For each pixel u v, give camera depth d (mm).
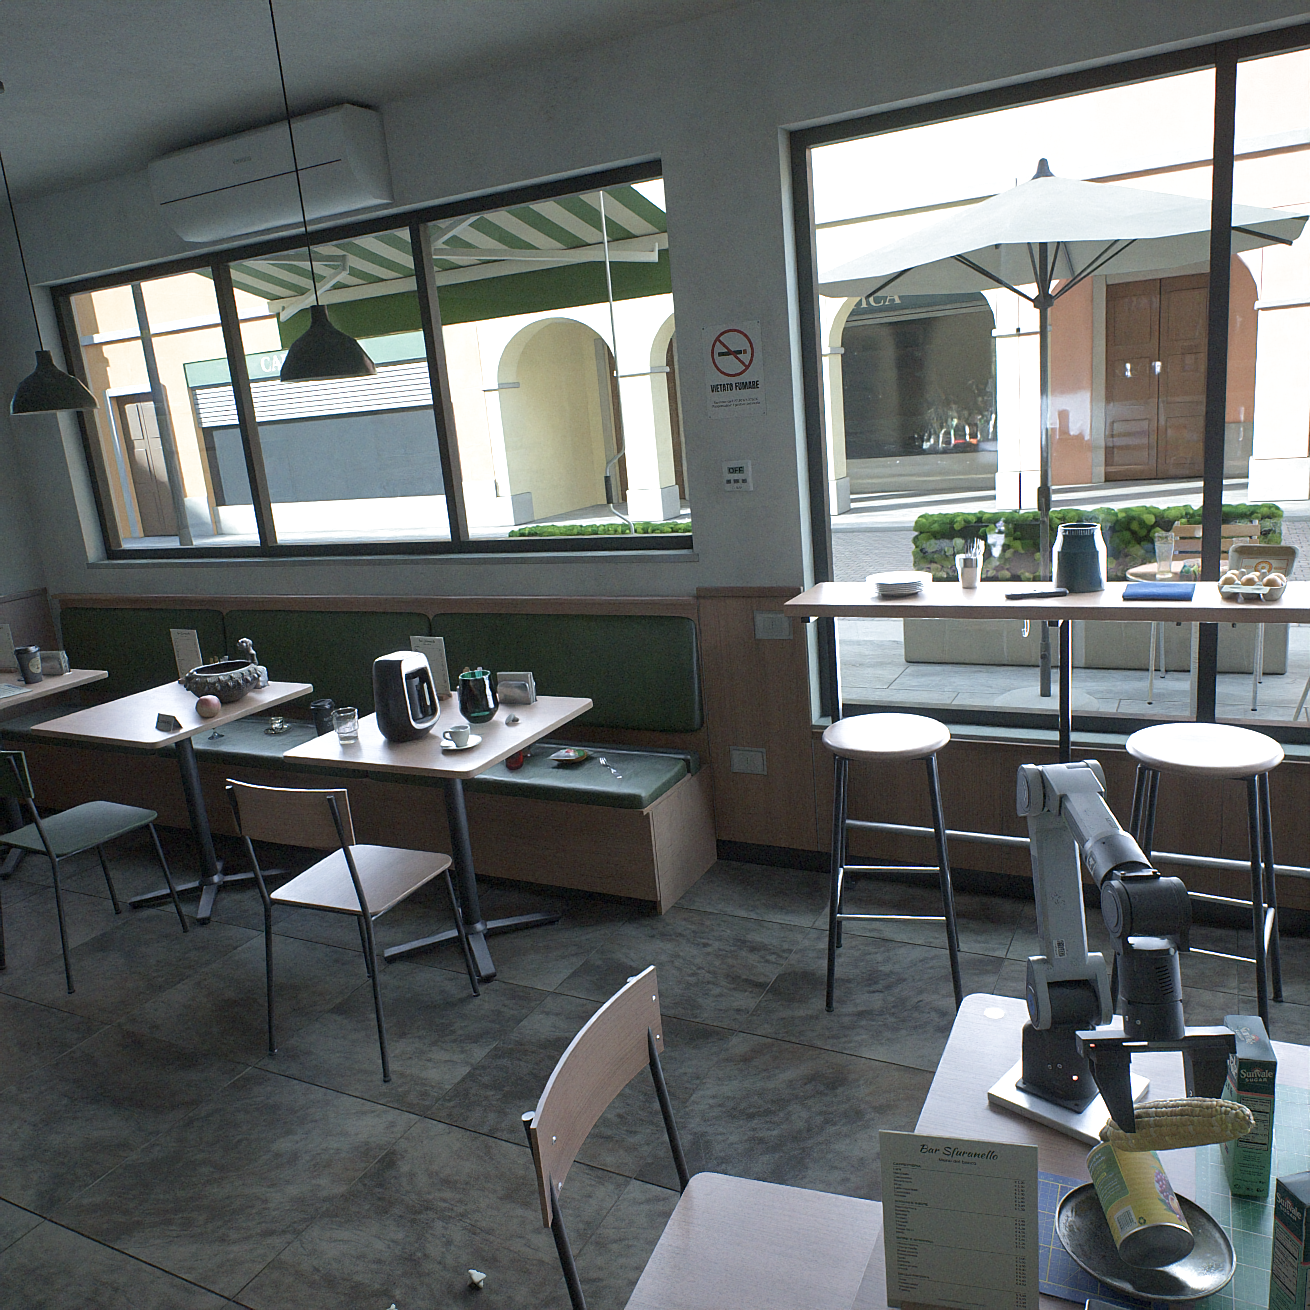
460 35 3228
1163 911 1072
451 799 3384
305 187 3856
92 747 4738
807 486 3561
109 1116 2787
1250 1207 1192
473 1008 3134
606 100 3462
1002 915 3384
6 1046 3164
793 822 3800
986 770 3429
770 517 3560
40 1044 3158
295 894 2946
